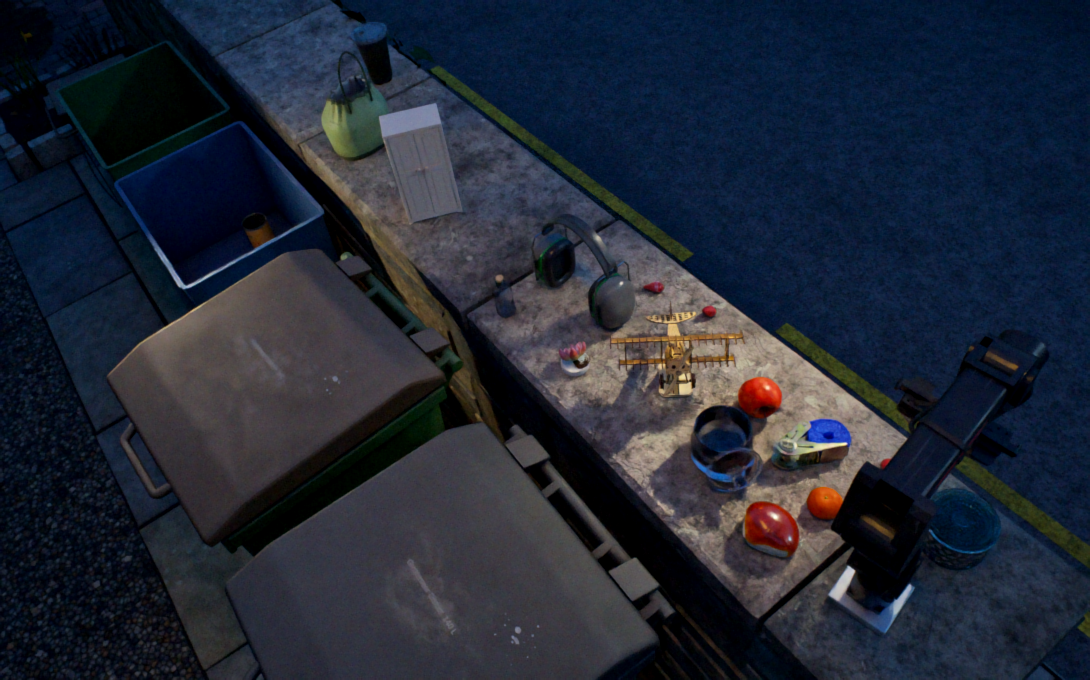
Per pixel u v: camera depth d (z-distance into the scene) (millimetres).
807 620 1267
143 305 3287
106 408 2969
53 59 4656
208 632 2384
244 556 2523
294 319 1680
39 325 3297
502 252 1859
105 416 2946
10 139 3965
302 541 1364
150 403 1615
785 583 1307
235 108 2871
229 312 1720
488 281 1807
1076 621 1222
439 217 1960
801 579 1314
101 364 3111
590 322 1695
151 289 3341
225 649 2345
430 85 2317
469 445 1443
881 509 960
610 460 1492
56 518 2705
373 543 1342
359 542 1347
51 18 4982
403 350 1616
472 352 1935
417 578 1293
